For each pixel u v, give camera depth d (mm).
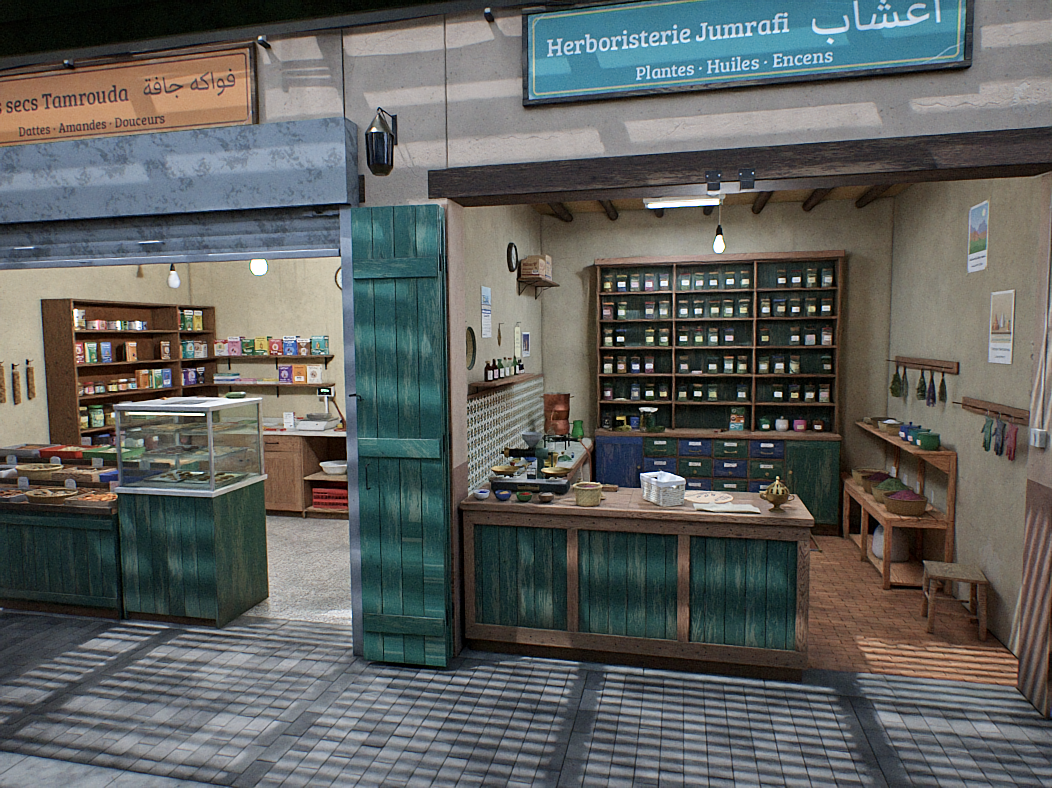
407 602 3792
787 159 3353
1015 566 3900
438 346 3641
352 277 3816
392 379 3705
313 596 4909
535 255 6191
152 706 3462
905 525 4851
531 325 6560
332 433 6813
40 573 4633
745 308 6420
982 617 4082
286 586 5112
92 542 4515
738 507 3738
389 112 3794
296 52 3889
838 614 4501
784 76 3302
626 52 3465
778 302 6488
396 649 3827
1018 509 3871
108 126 4178
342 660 3935
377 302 3687
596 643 3821
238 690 3612
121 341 6742
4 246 4367
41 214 4186
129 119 4141
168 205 3982
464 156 3718
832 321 6395
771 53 3314
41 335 5914
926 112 3206
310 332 7396
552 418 6278
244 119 3970
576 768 2932
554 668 3812
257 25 990
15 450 5281
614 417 6923
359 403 3753
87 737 3201
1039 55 3088
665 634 3747
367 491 3785
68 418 5932
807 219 6381
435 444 3678
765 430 6467
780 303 6364
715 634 3684
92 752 3084
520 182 3657
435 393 3665
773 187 3560
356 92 3828
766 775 2873
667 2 3402
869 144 3267
